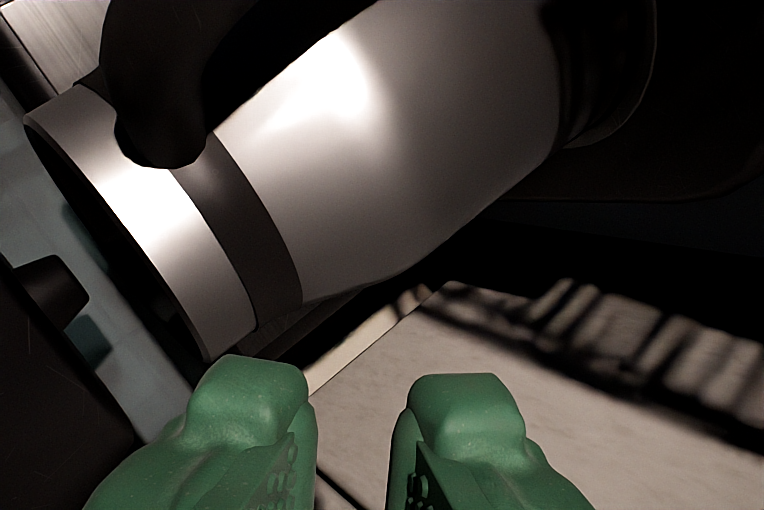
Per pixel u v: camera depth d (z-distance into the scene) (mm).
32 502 172
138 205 182
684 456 291
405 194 203
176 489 97
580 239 464
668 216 333
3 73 287
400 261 225
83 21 290
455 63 200
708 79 228
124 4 138
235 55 189
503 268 480
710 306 356
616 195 293
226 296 198
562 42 218
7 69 284
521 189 342
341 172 194
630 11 234
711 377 319
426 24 196
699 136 244
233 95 188
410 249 221
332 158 192
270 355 337
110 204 181
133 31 139
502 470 107
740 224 304
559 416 343
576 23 219
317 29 188
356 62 189
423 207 210
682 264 394
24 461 168
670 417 311
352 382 452
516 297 444
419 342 454
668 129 252
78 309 213
